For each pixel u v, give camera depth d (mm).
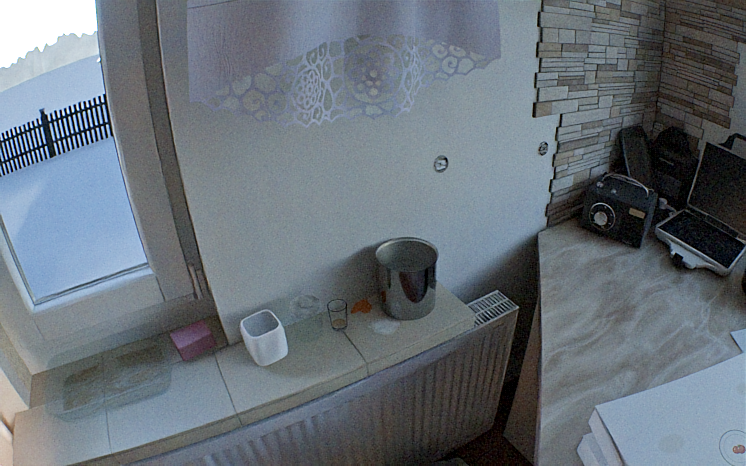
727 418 562
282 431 950
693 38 1211
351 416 1063
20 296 688
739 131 1177
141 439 689
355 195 950
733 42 1065
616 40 1181
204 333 905
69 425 680
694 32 1196
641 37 1253
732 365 675
